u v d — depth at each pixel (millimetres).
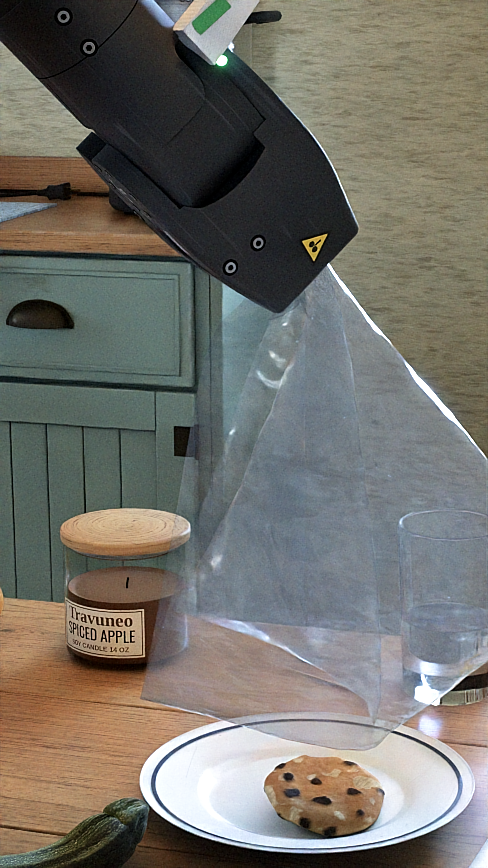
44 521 2725
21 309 2632
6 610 1451
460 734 1205
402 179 2909
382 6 2856
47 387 2664
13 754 1179
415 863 1030
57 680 1304
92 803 1108
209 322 2590
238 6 850
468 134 2862
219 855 1042
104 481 2680
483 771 1149
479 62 2832
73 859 990
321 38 2896
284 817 1057
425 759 1134
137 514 1364
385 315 2968
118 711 1248
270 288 907
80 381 2670
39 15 833
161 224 880
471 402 2959
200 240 880
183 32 849
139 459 2656
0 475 2729
